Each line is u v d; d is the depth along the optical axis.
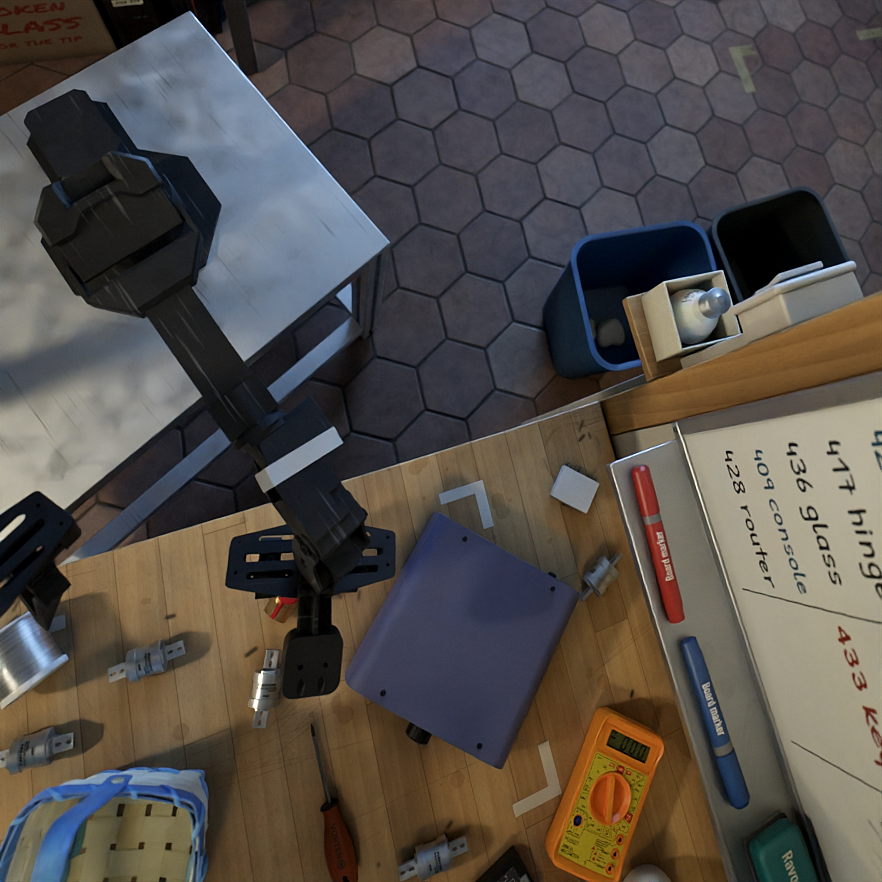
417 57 1.947
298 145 1.085
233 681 0.699
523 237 1.838
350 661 0.738
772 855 0.565
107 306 0.586
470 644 0.733
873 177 2.279
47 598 0.502
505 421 1.637
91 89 1.017
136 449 0.859
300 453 0.601
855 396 0.463
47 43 1.575
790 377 0.554
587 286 1.794
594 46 2.146
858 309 0.473
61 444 0.835
